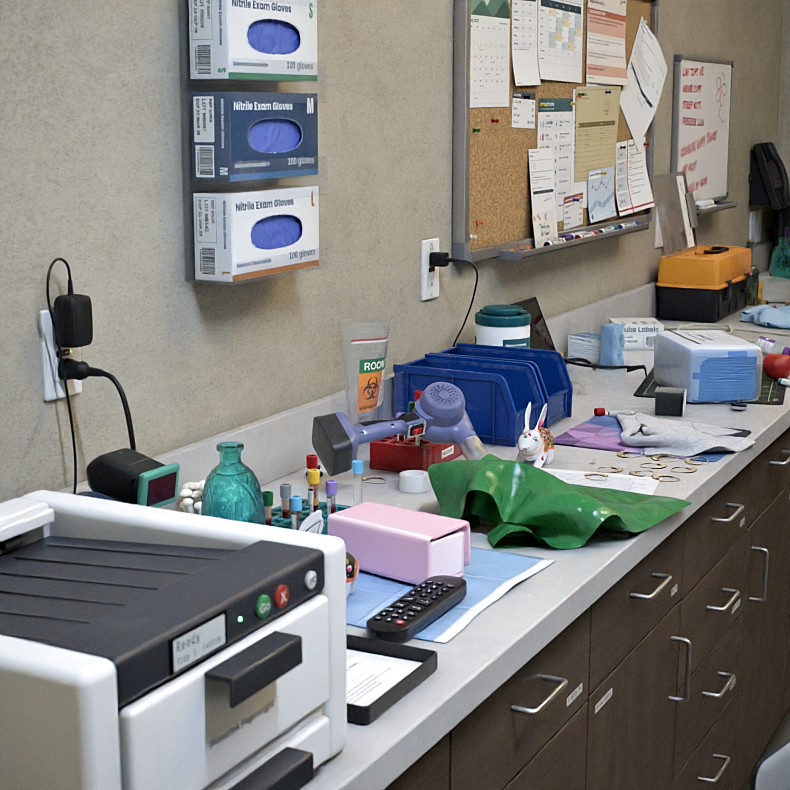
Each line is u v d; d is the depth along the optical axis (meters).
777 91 5.159
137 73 1.877
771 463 2.777
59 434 1.805
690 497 2.175
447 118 2.726
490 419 2.479
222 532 1.274
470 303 2.900
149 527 1.309
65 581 1.203
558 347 3.316
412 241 2.641
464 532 1.773
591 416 2.713
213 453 2.083
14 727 0.980
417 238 2.658
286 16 2.050
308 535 1.255
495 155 2.912
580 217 3.387
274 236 2.091
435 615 1.617
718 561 2.484
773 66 5.070
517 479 1.967
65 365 1.777
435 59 2.657
